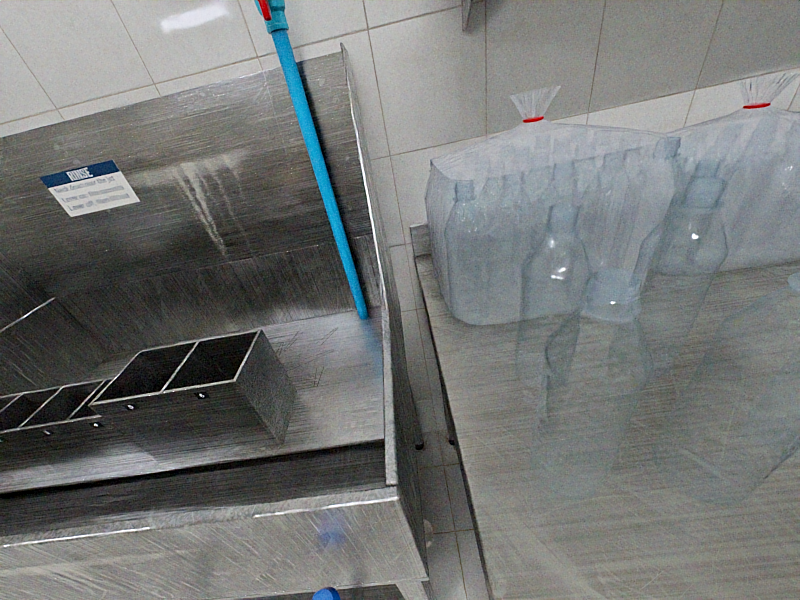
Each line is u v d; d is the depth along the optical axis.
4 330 0.690
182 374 0.418
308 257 0.758
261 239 0.725
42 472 0.496
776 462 0.280
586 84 0.590
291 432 0.476
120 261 0.747
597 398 0.365
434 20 0.531
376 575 0.350
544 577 0.248
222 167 0.633
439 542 0.937
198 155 0.619
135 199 0.663
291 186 0.659
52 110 0.589
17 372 0.700
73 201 0.662
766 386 0.338
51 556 0.288
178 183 0.648
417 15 0.527
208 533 0.269
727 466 0.285
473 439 0.353
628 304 0.483
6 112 0.588
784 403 0.320
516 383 0.404
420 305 0.878
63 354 0.795
